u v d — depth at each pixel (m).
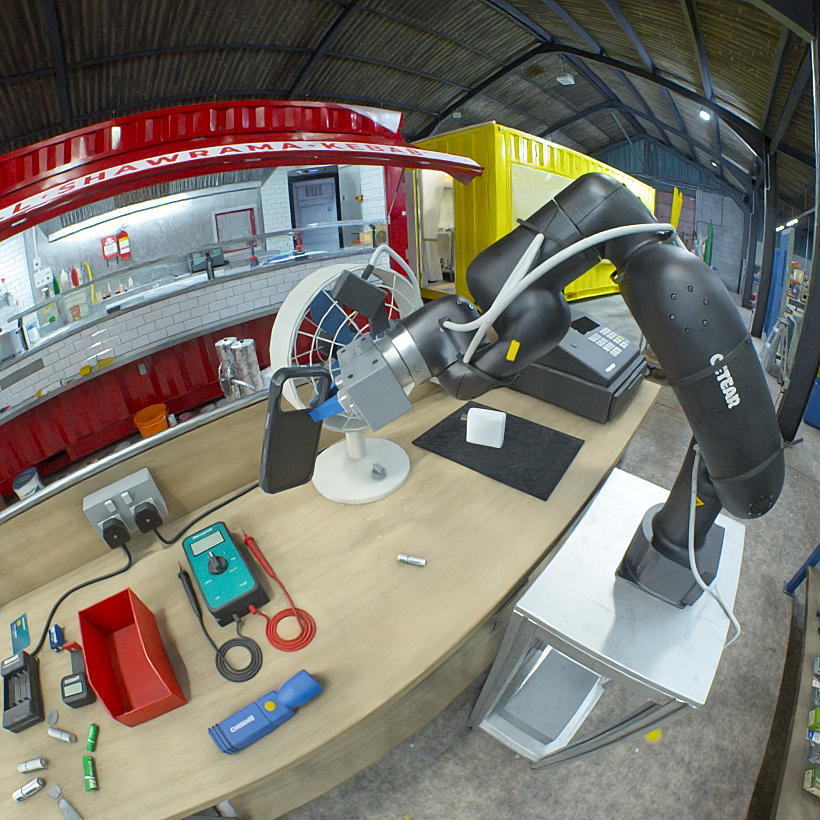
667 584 0.366
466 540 0.547
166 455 0.538
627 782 0.537
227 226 4.313
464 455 0.737
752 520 1.400
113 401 2.216
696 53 1.997
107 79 2.372
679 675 0.269
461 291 5.018
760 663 0.704
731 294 9.376
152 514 0.482
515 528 0.560
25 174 1.011
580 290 5.662
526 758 0.666
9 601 0.298
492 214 4.028
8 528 0.309
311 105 2.367
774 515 1.371
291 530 0.573
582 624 0.374
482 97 7.381
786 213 6.394
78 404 1.999
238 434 0.632
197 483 0.597
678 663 0.285
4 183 0.898
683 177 9.808
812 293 1.394
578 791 0.567
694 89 3.354
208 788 0.185
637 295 0.219
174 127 1.717
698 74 2.687
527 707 0.735
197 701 0.290
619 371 0.820
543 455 0.720
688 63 2.567
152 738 0.220
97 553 0.463
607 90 6.786
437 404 0.939
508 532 0.554
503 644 0.480
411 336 0.383
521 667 0.941
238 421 0.624
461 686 0.860
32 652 0.237
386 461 0.693
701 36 1.636
